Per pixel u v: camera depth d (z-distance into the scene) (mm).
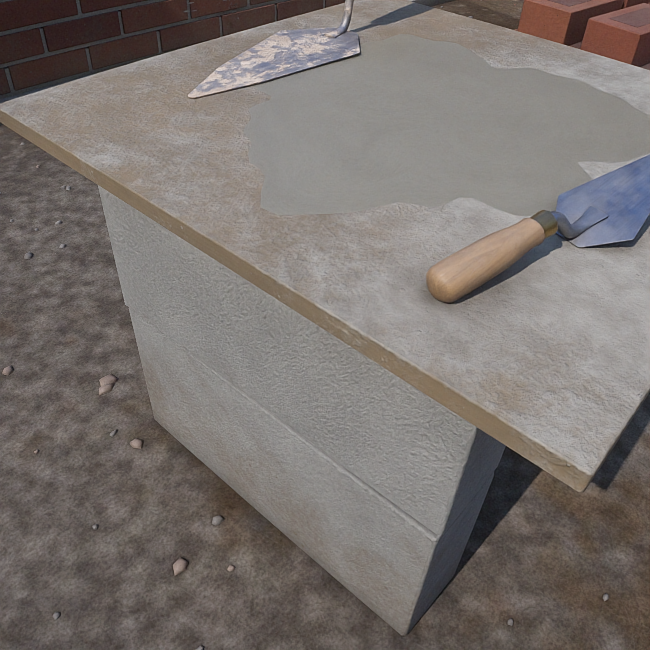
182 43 1841
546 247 433
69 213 1246
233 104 591
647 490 812
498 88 649
